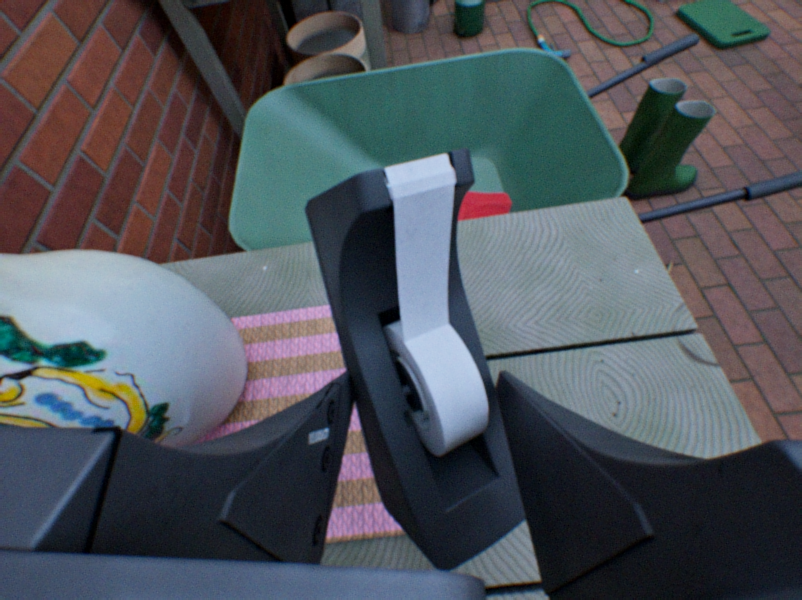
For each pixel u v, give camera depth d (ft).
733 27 5.880
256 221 2.651
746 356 3.524
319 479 0.351
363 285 0.412
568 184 2.813
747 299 3.797
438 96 3.378
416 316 0.407
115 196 2.375
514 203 3.309
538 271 1.099
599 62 5.983
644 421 0.872
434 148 3.676
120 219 2.390
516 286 1.083
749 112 5.085
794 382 3.375
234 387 0.849
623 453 0.220
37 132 1.915
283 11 7.370
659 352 0.947
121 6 2.671
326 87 3.282
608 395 0.909
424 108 3.436
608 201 1.199
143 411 0.632
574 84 2.889
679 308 0.998
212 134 3.767
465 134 3.606
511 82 3.319
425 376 0.392
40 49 1.991
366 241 0.367
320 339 1.050
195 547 0.175
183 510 0.166
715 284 3.912
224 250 3.708
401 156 3.698
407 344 0.414
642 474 0.184
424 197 0.318
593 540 0.234
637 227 1.139
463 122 3.534
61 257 0.604
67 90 2.127
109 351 0.577
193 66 3.575
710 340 3.633
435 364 0.400
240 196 2.667
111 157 2.388
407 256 0.352
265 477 0.239
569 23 6.627
